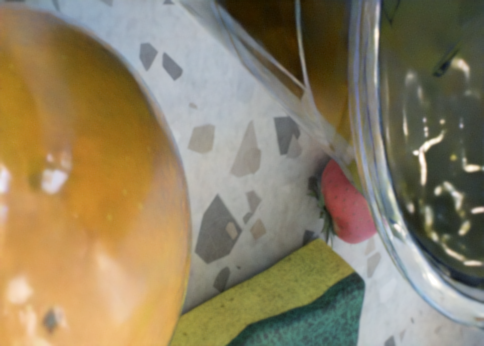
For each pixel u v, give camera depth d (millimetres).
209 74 306
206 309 323
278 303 320
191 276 322
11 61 211
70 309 204
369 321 368
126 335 214
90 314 207
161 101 300
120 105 218
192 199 315
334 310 319
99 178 208
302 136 330
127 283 211
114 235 209
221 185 319
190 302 325
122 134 215
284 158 329
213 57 305
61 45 218
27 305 201
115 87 220
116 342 212
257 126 320
